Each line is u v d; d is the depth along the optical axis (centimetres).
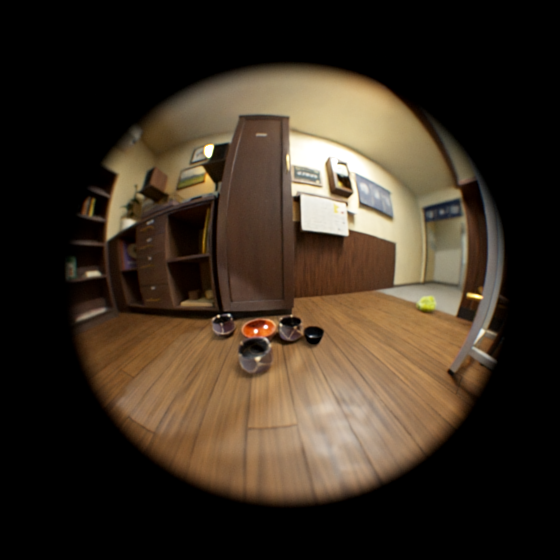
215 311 66.2
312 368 30.1
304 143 74.2
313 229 92.0
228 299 57.7
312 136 71.4
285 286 61.7
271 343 44.1
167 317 54.3
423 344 24.7
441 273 156.9
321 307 84.2
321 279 111.9
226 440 7.7
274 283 61.2
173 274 54.2
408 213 119.8
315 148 77.7
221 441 7.1
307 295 112.7
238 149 38.3
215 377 23.7
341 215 93.2
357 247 112.4
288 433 11.1
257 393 21.1
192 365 25.5
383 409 11.3
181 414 9.2
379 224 112.2
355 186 96.4
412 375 15.8
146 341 26.5
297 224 96.8
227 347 38.9
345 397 18.1
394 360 24.5
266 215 53.0
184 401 12.7
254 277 58.7
